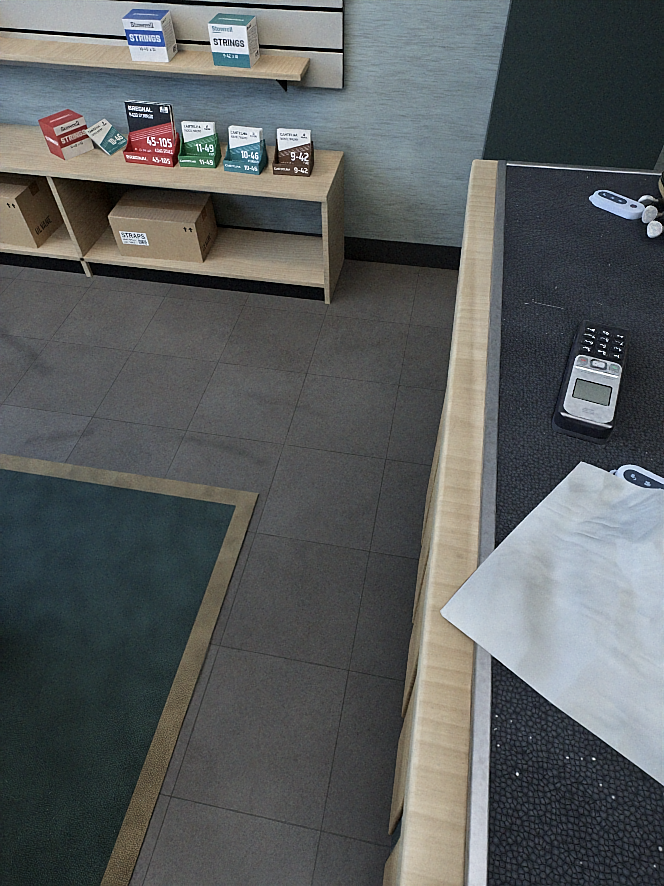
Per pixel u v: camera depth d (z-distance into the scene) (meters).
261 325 2.103
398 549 1.530
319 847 1.134
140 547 1.541
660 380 0.568
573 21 1.553
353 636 1.388
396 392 1.885
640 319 0.624
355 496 1.636
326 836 1.144
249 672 1.339
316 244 2.264
